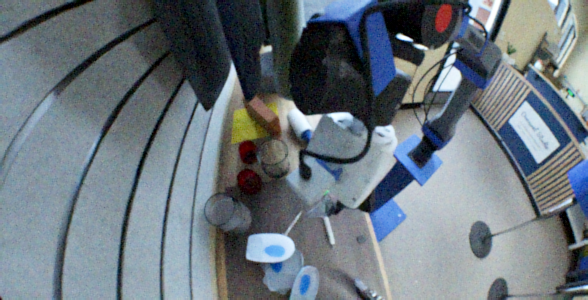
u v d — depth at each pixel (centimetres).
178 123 29.0
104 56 10.5
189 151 32.1
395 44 9.1
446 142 36.3
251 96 28.6
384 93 12.3
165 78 24.7
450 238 85.9
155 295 12.2
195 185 33.0
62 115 5.9
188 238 24.8
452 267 72.6
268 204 43.1
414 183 117.2
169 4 13.3
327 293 29.0
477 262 67.7
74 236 5.4
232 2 16.4
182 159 29.0
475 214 91.1
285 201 43.4
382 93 12.3
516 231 67.1
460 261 73.2
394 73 10.6
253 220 40.6
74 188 7.3
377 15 7.0
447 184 112.2
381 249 91.8
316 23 8.6
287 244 34.2
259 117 55.4
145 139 19.3
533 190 72.3
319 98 9.8
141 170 17.9
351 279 27.8
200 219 30.8
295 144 54.7
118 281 8.7
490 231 77.1
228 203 34.9
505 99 106.1
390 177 63.5
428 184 115.0
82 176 8.6
